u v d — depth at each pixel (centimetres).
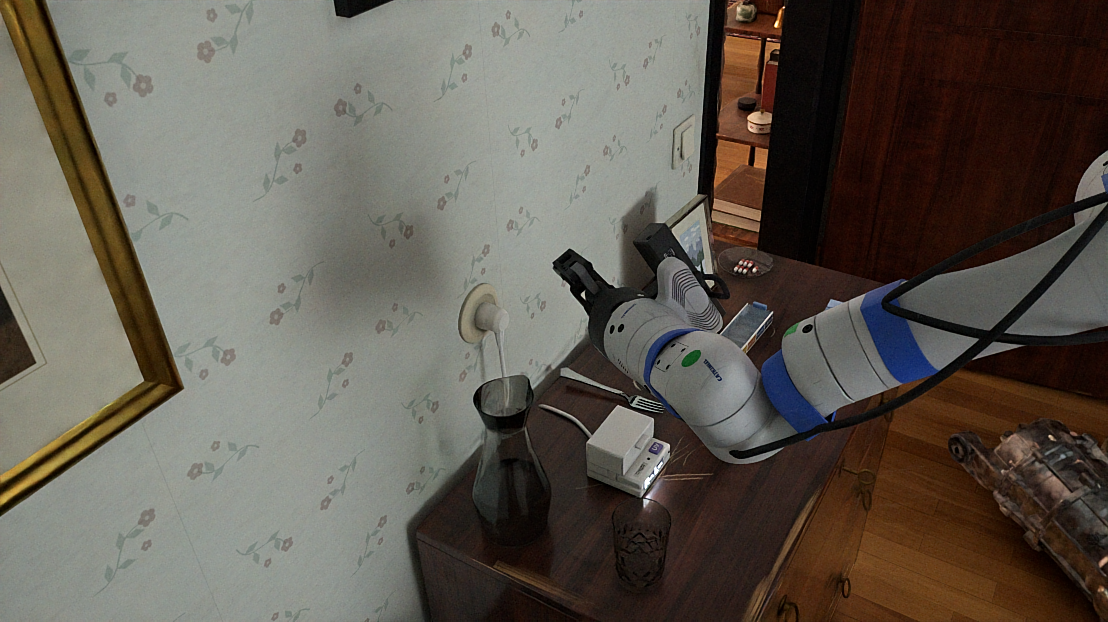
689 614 104.8
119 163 68.2
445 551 115.6
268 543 95.7
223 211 78.0
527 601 110.8
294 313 89.2
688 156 166.0
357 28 85.6
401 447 112.5
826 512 129.3
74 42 62.6
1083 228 53.6
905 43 227.1
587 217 139.1
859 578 208.5
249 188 79.8
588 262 88.0
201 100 72.9
